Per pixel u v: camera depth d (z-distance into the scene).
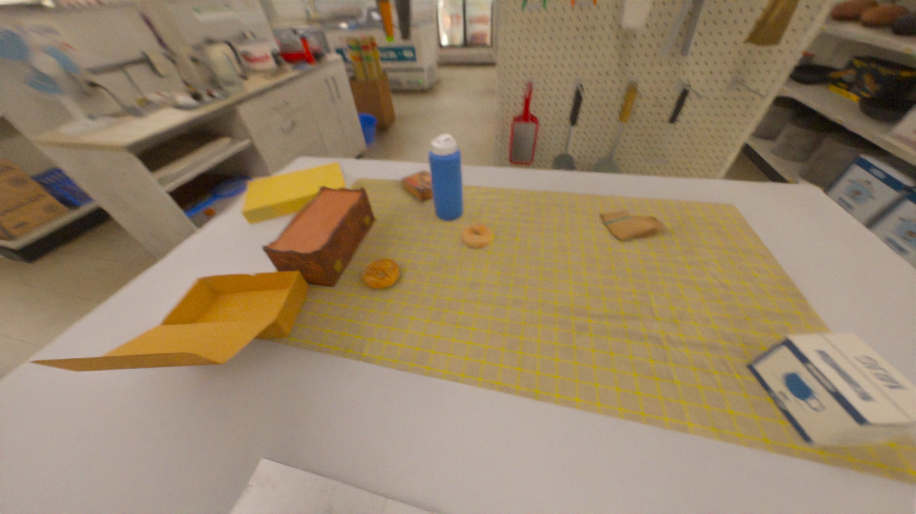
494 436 0.455
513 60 1.047
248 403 0.515
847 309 0.573
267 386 0.535
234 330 0.531
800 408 0.426
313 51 2.283
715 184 0.908
